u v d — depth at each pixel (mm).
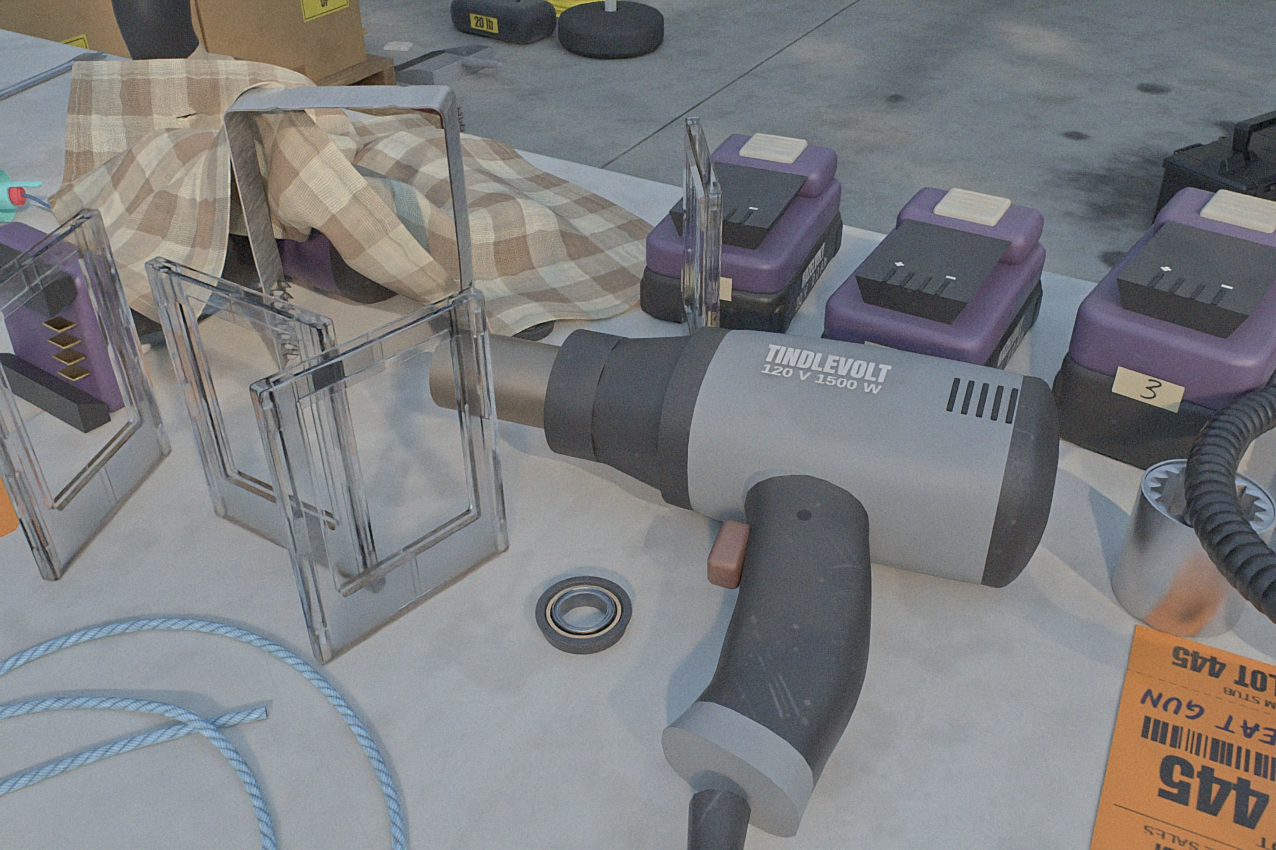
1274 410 433
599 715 385
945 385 413
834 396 413
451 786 363
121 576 442
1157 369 466
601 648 407
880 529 411
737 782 340
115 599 432
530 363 465
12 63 929
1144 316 471
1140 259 484
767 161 613
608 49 3188
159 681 399
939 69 3146
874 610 425
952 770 367
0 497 479
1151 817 352
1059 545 454
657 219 693
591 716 385
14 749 376
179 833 350
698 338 445
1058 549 452
